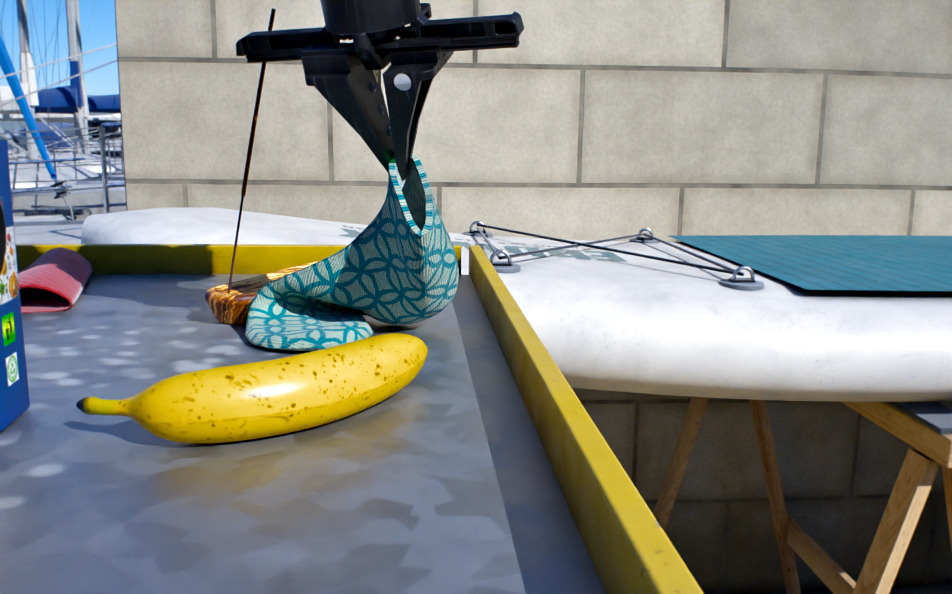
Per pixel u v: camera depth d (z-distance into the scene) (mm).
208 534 291
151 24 1688
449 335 587
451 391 457
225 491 327
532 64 1756
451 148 1777
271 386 371
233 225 1228
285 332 548
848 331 1025
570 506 313
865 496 2001
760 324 1029
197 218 1236
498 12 1732
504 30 494
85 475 340
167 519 302
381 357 418
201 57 1707
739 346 1015
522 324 494
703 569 2006
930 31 1803
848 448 1974
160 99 1716
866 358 1015
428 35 502
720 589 2019
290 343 530
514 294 1059
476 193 1798
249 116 1735
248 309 603
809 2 1773
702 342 1016
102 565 269
